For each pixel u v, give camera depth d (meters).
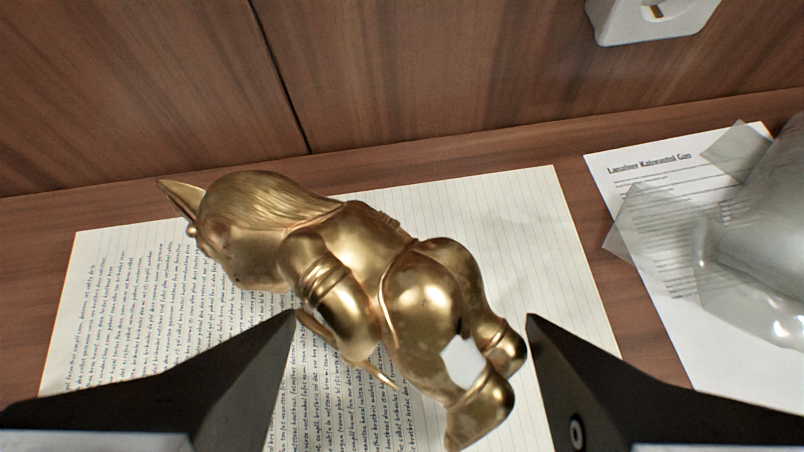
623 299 0.320
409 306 0.101
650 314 0.314
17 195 0.394
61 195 0.387
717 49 0.350
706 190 0.357
